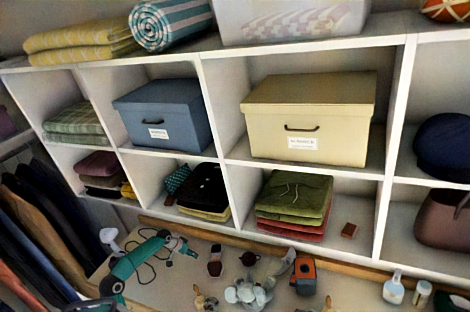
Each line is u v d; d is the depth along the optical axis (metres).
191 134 0.971
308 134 0.792
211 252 1.674
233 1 0.946
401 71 0.589
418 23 0.609
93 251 1.904
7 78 1.223
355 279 1.439
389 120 0.803
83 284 1.879
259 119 0.829
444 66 0.813
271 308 1.386
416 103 0.899
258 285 1.376
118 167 1.436
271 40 0.724
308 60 0.957
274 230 1.073
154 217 2.007
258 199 1.087
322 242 1.025
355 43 0.596
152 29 0.808
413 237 0.978
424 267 0.881
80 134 1.225
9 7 1.390
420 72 0.846
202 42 0.882
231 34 0.919
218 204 1.153
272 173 1.216
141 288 1.608
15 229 1.452
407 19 0.661
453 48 0.781
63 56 0.945
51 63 0.991
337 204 1.172
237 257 1.677
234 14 0.969
